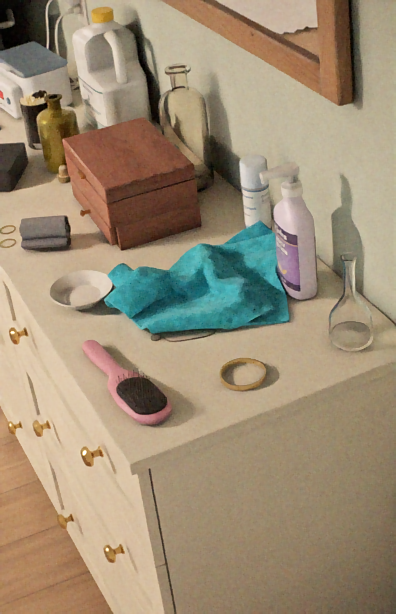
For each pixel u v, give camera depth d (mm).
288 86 1720
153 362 1633
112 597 2144
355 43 1479
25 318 1980
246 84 1867
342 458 1647
